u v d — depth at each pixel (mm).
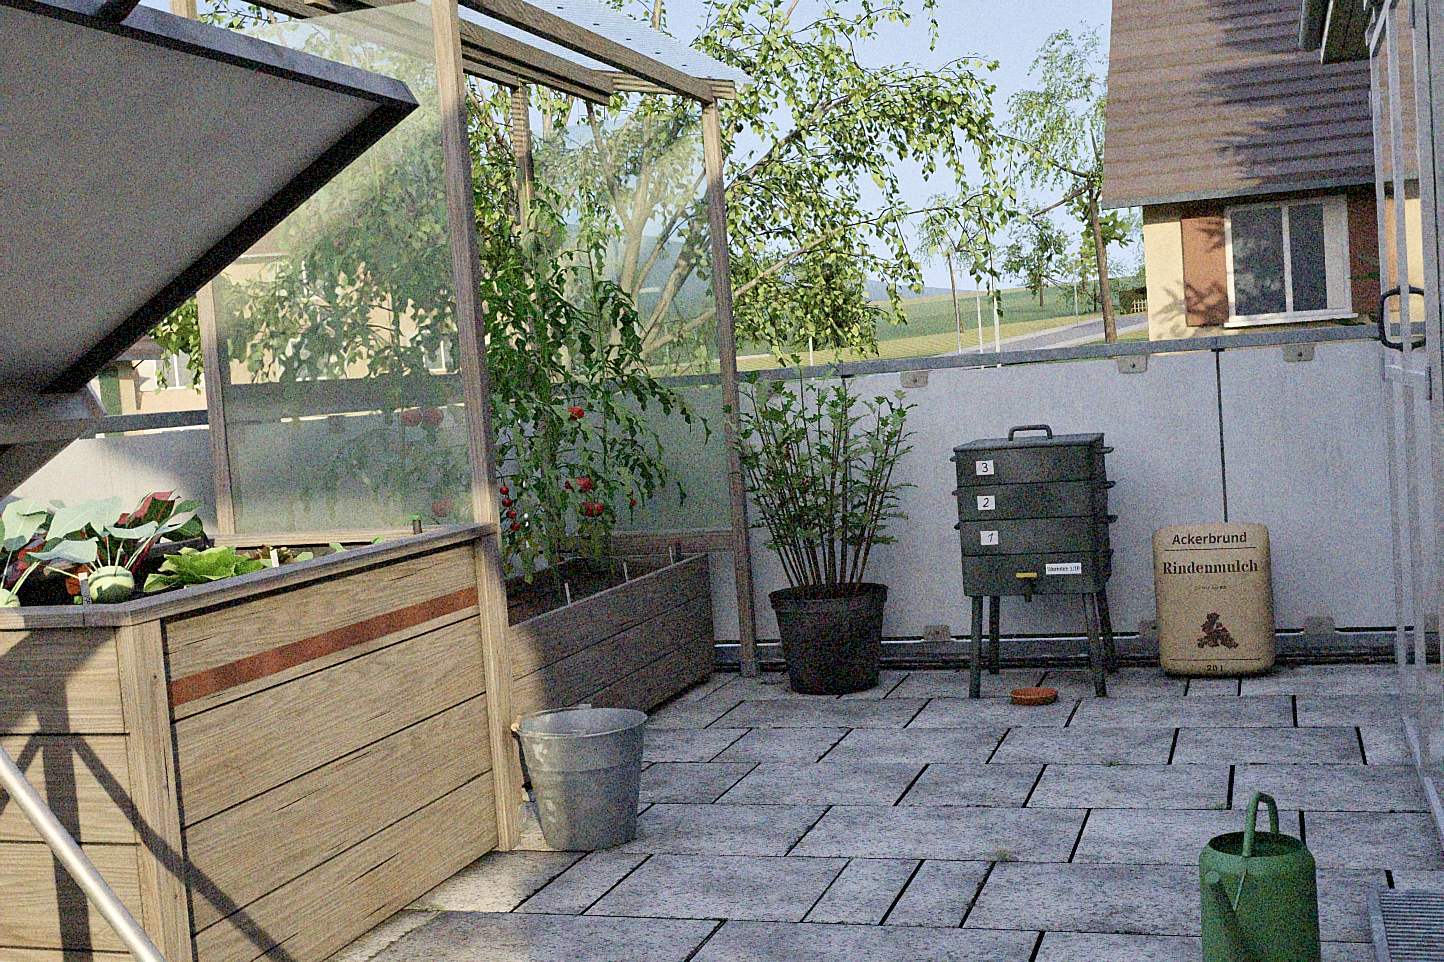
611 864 3513
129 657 2508
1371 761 3894
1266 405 5176
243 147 1576
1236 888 2524
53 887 2616
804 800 3917
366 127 1673
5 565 3009
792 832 3654
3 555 2975
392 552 3242
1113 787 3832
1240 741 4185
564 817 3617
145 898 2563
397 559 3308
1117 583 5363
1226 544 4949
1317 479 5149
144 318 1774
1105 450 4903
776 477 5396
